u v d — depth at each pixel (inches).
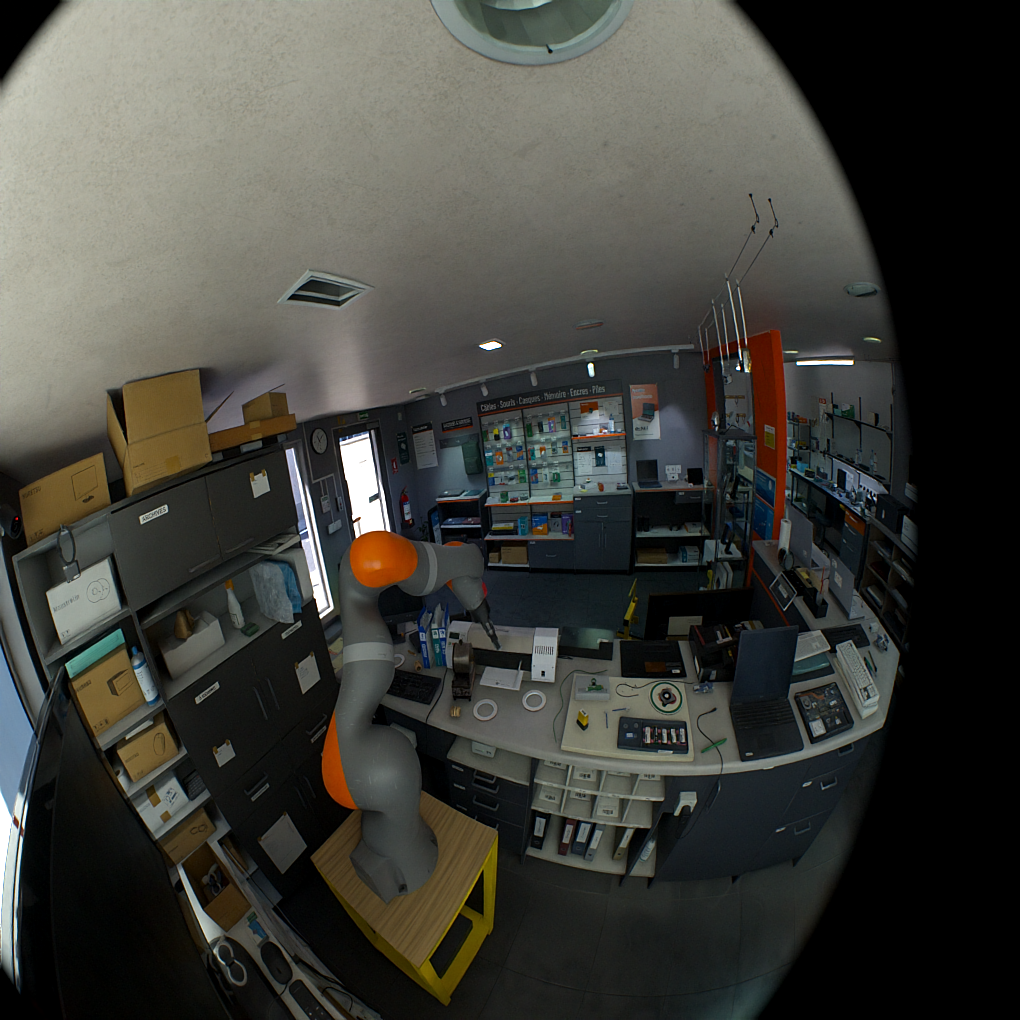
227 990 9.83
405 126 10.87
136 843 14.60
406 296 35.32
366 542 30.19
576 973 21.71
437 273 30.41
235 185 11.18
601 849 38.41
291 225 16.78
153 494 36.02
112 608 29.28
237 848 43.82
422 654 59.96
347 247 21.86
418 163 13.91
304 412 109.40
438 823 31.06
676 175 9.47
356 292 30.76
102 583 28.20
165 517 35.26
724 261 16.58
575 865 38.57
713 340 60.34
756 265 12.82
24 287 4.99
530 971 26.04
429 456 201.29
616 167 11.72
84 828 7.69
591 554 136.29
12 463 16.51
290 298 27.45
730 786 17.43
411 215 19.37
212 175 9.66
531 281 34.65
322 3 3.62
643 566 122.25
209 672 40.36
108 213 6.99
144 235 10.24
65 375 14.90
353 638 27.97
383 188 15.78
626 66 4.19
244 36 3.77
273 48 4.82
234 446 41.91
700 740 23.22
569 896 35.74
